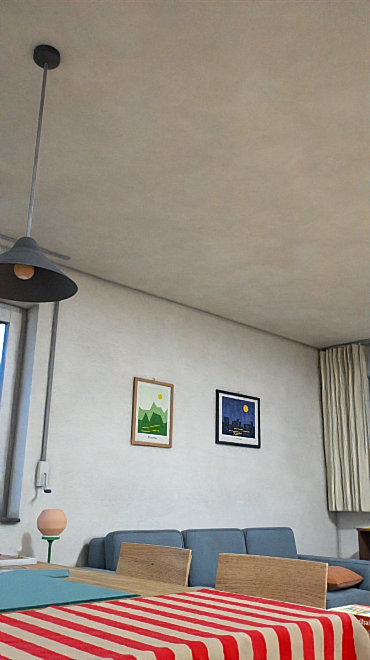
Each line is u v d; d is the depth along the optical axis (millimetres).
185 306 4517
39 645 924
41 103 1932
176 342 4374
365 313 4611
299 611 1266
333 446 5268
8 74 2094
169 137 2436
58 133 2425
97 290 3958
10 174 2739
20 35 1916
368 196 2868
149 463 3973
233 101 2210
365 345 5488
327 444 5373
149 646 932
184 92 2167
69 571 1895
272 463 4864
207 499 4277
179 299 4381
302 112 2264
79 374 3726
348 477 5119
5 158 2611
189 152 2538
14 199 2967
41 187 2848
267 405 4969
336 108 2237
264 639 1034
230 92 2162
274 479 4842
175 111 2273
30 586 1521
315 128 2358
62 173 2722
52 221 3194
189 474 4204
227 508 4400
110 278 3995
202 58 1999
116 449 3808
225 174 2702
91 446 3681
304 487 5098
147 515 3876
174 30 1883
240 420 4679
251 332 5015
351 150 2499
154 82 2118
